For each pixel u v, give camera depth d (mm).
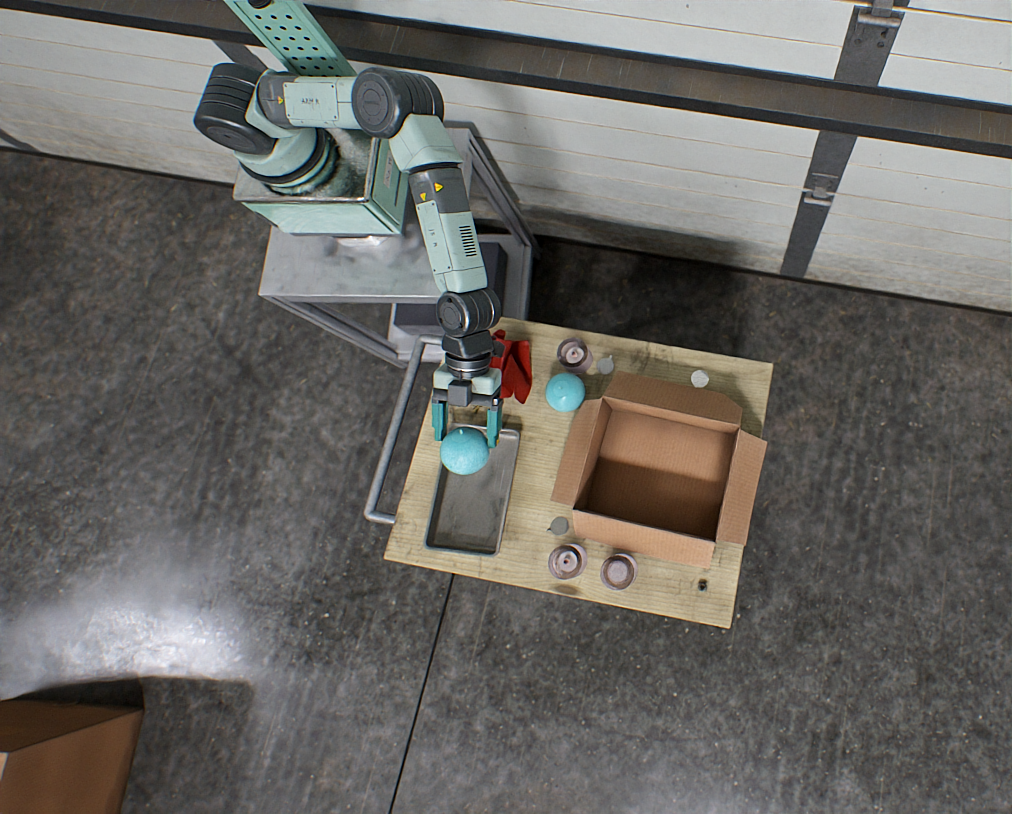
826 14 1100
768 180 1651
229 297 2284
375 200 1321
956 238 1752
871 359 2179
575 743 1908
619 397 1288
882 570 2010
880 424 2124
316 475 2121
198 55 1580
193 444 2155
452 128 1691
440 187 997
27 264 2332
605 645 1973
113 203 2386
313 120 1058
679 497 1352
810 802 1857
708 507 1345
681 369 1425
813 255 2020
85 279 2312
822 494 2072
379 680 1962
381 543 2062
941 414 2128
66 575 2058
